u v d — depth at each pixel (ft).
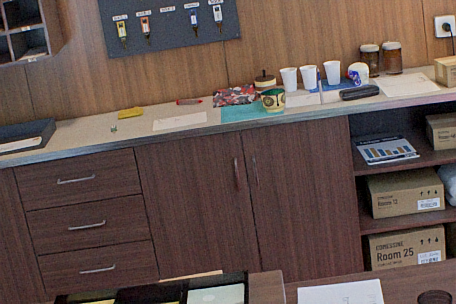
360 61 11.211
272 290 4.795
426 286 6.658
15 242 10.703
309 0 10.869
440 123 10.761
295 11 10.929
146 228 10.642
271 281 4.898
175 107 11.136
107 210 10.536
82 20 10.938
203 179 10.383
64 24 10.954
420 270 6.920
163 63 11.201
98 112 11.466
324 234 10.700
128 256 10.798
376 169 10.419
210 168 10.325
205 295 4.815
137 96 11.383
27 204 10.490
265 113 10.197
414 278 6.812
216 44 11.104
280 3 10.884
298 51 11.152
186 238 10.703
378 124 11.604
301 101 10.463
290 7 10.906
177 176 10.363
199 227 10.643
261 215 10.585
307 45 11.119
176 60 11.186
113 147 10.162
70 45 11.075
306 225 10.647
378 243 11.026
